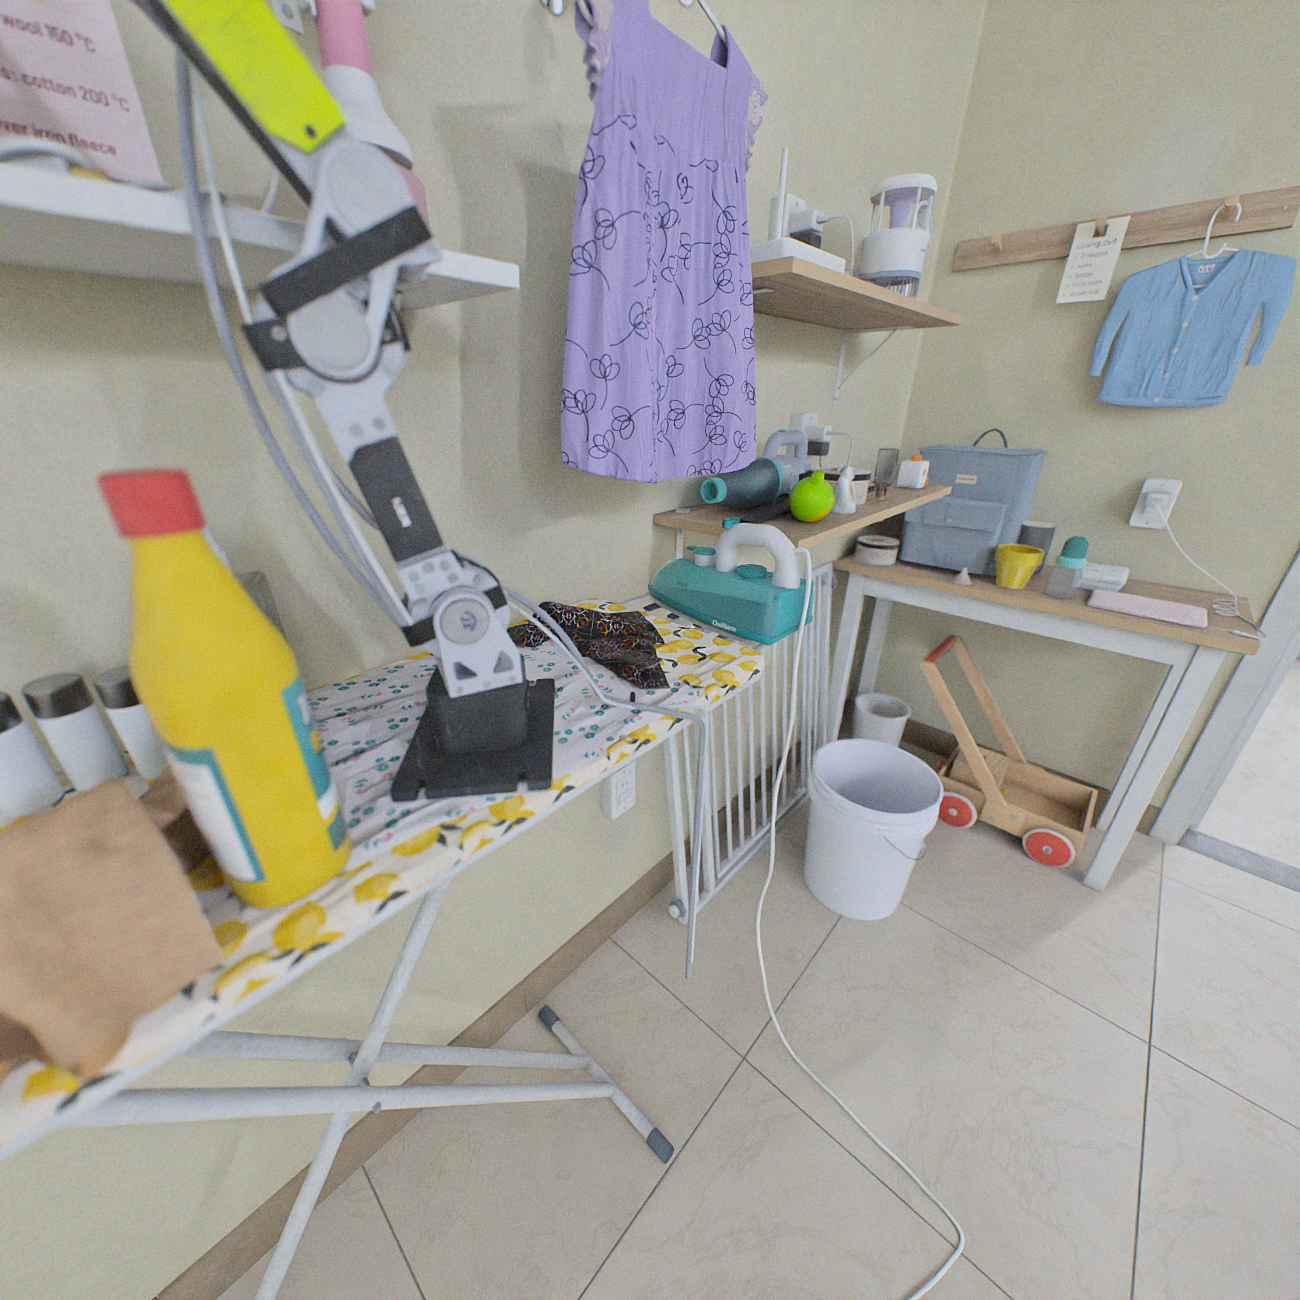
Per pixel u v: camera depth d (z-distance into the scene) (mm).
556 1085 863
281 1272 589
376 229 308
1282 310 1151
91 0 391
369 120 422
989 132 1411
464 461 704
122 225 310
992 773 1634
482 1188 907
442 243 610
